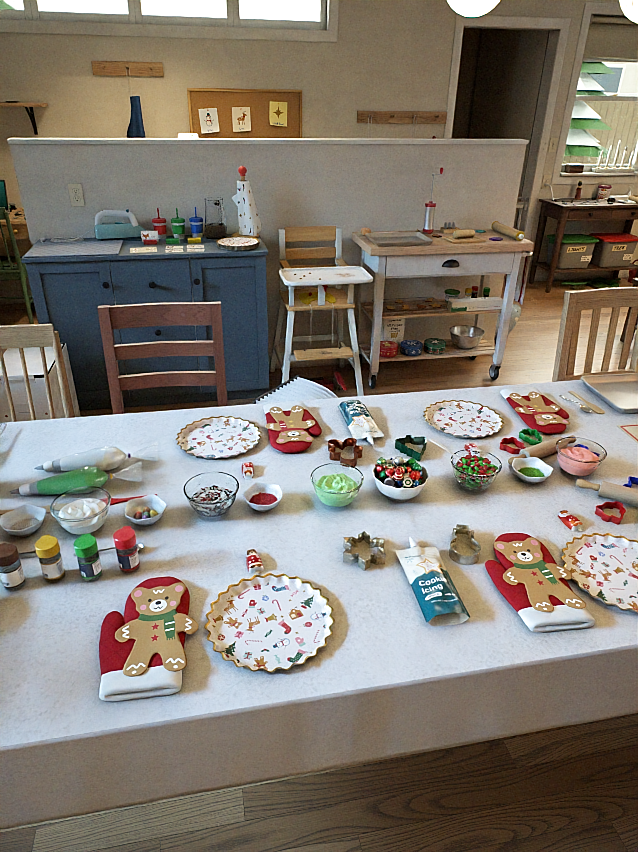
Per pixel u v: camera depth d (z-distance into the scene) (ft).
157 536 4.200
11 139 10.034
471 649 3.386
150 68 14.496
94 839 4.805
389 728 3.372
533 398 6.049
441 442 5.383
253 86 15.200
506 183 12.005
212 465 5.002
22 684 3.147
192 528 4.282
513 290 11.589
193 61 14.700
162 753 3.097
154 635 3.368
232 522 4.348
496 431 5.528
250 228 10.958
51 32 13.881
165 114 15.127
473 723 3.507
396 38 15.292
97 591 3.734
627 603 3.707
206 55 14.691
